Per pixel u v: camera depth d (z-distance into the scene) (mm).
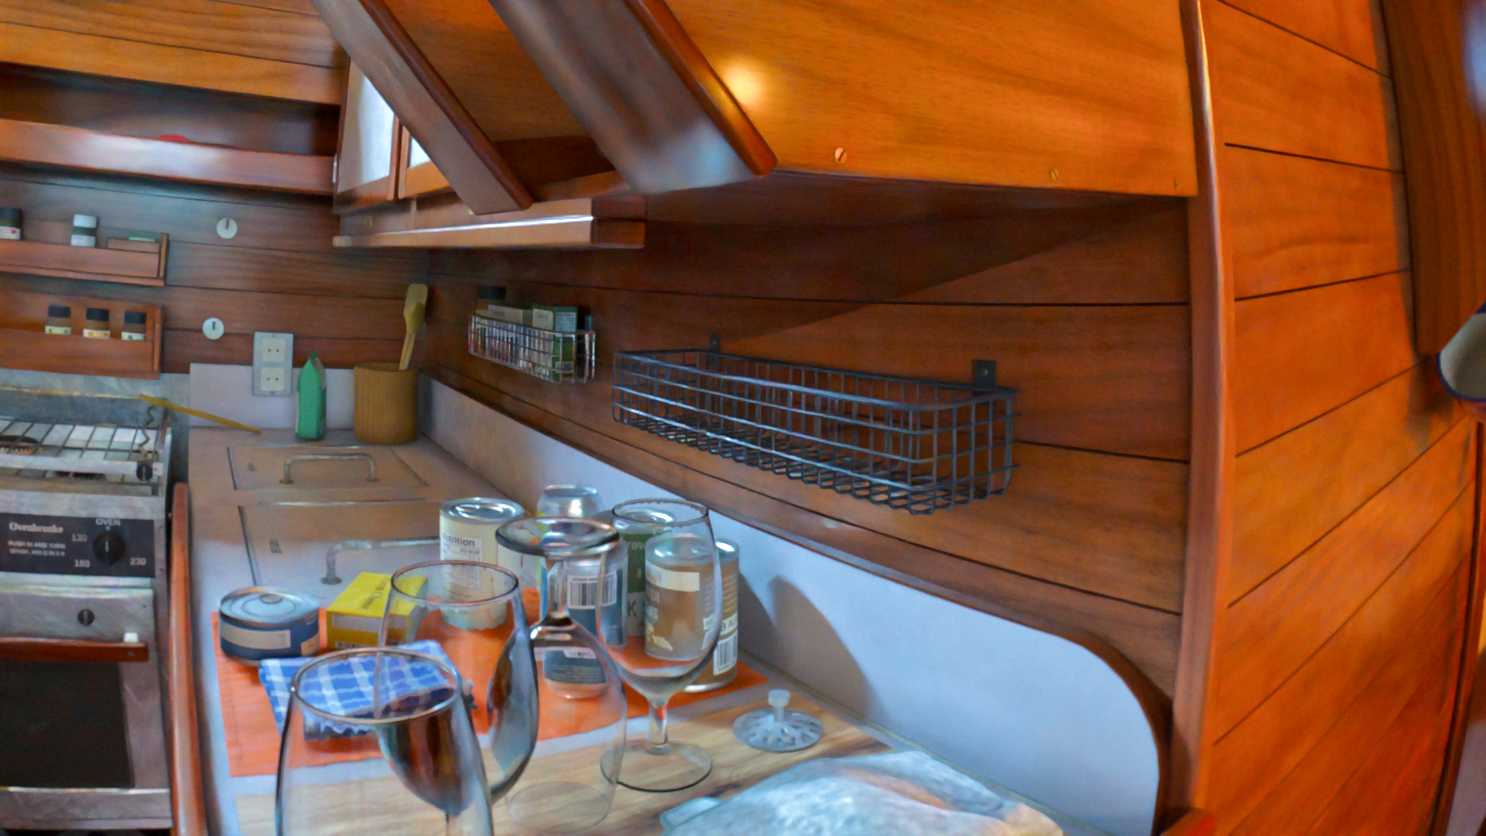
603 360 1007
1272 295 454
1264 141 477
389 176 1079
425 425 1591
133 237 1407
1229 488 387
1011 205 449
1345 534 486
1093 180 373
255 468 1195
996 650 468
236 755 434
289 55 1521
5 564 835
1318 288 496
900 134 313
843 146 297
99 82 1404
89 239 1364
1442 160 620
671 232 845
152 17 1398
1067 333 492
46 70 1312
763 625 663
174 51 1411
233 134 1582
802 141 288
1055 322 500
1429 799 618
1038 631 446
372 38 444
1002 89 349
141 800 813
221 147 1428
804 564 635
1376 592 518
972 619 489
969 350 555
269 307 1559
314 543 893
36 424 1199
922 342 592
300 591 653
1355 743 484
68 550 885
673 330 881
